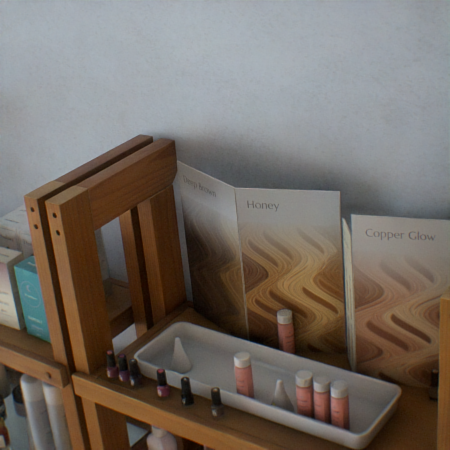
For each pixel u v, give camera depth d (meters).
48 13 1.992
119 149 1.857
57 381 1.803
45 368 1.812
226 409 1.626
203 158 1.874
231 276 1.780
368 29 1.552
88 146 2.064
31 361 1.833
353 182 1.679
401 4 1.500
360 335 1.627
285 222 1.676
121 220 1.910
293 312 1.743
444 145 1.543
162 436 1.845
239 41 1.719
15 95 2.153
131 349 1.831
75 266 1.691
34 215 1.688
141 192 1.815
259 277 1.736
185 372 1.733
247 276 1.743
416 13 1.489
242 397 1.589
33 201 1.675
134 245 1.913
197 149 1.875
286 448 1.509
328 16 1.589
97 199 1.715
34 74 2.088
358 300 1.602
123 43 1.893
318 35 1.614
